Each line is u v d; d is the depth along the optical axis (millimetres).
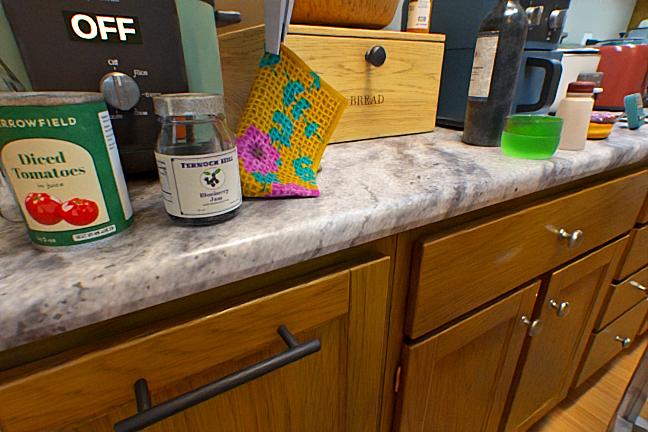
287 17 392
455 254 474
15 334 228
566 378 1000
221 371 341
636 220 872
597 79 1030
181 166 294
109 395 281
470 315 567
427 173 481
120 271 253
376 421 561
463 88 758
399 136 734
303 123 441
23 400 249
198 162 294
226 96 752
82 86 355
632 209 787
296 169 431
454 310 526
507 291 629
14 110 231
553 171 530
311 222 331
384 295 423
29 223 268
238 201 337
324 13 590
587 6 1480
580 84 590
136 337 281
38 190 253
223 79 745
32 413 255
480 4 687
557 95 1034
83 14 337
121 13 351
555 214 593
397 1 642
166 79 391
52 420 264
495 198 471
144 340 281
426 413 615
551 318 781
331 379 437
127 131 388
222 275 293
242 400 370
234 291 334
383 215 369
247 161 384
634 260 939
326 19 600
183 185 301
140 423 256
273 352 369
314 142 451
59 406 263
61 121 244
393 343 508
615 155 628
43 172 249
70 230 269
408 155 578
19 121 234
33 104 233
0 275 244
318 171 487
